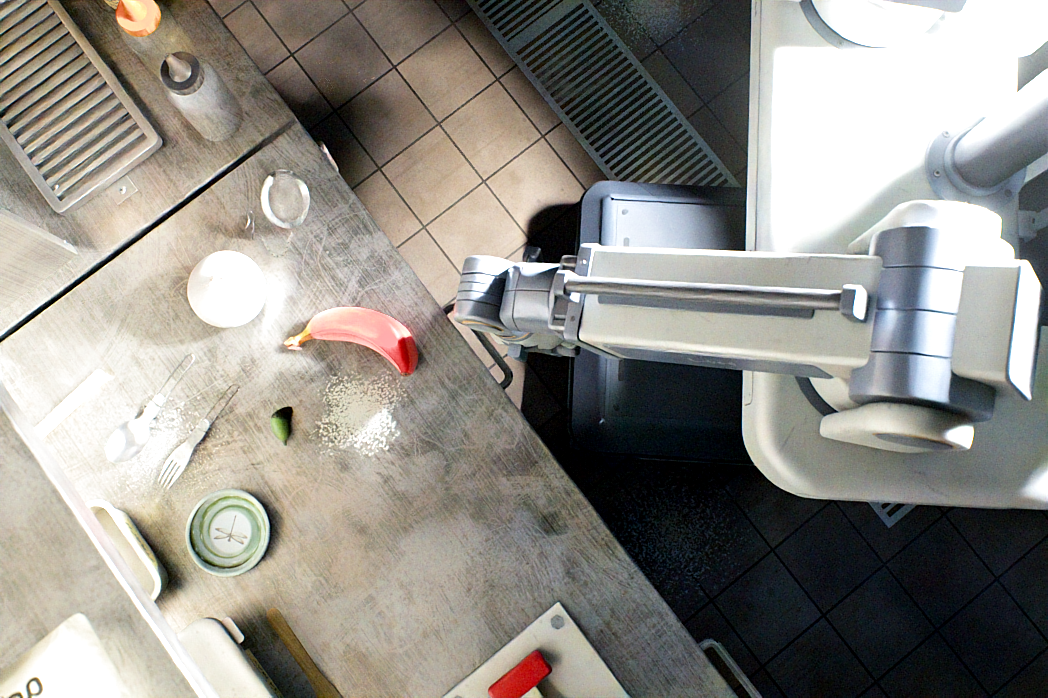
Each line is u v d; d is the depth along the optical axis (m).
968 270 0.746
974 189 0.923
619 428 1.759
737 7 2.139
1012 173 0.885
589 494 1.993
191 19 1.291
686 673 1.173
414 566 1.192
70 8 1.294
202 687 0.700
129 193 1.256
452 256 2.063
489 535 1.197
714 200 1.812
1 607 0.700
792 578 1.968
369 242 1.248
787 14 0.969
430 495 1.204
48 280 1.243
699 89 2.113
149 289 1.241
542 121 2.104
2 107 1.253
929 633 1.952
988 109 0.955
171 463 1.210
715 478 1.996
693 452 1.798
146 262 1.246
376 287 1.240
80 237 1.251
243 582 1.190
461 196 2.081
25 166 1.241
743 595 1.964
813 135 0.952
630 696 1.163
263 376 1.225
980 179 0.908
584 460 2.002
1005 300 0.727
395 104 2.111
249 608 1.185
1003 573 1.968
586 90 2.113
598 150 2.094
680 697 1.169
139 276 1.243
